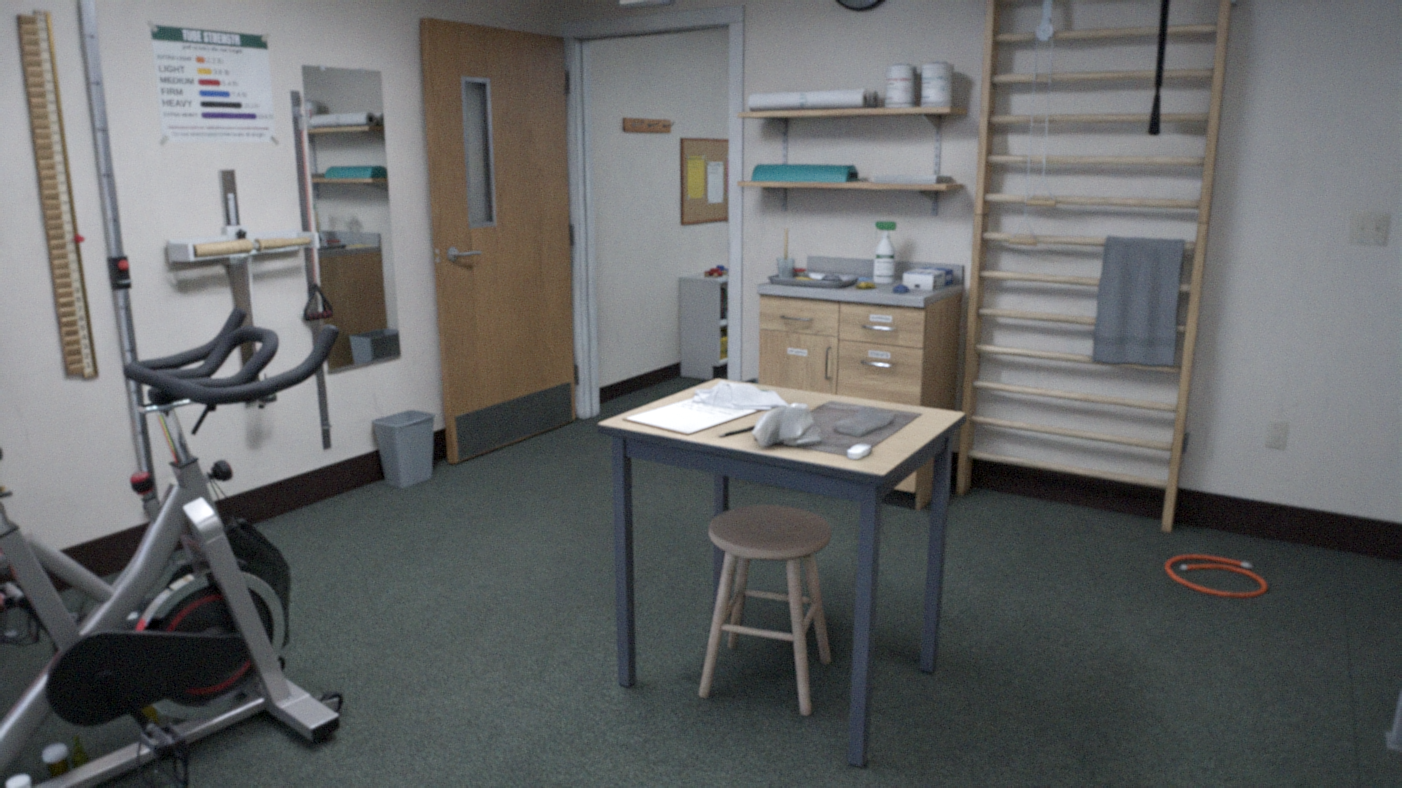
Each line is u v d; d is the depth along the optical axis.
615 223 5.587
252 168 3.605
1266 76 3.308
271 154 3.665
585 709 2.522
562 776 2.244
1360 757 2.259
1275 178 3.359
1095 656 2.769
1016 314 3.859
